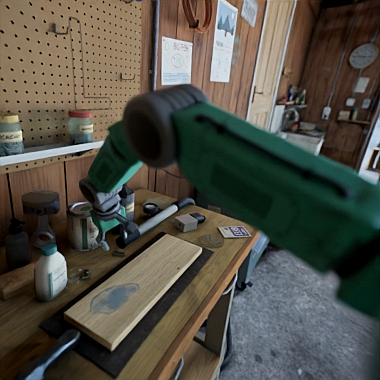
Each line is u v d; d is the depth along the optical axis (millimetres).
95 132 989
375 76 3984
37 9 739
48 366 504
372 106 4072
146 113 326
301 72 4315
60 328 588
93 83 930
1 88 705
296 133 3873
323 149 4525
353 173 265
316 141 3759
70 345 533
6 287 649
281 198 258
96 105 963
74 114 823
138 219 1054
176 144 329
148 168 1376
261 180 265
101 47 923
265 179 262
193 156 320
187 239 958
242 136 280
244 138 279
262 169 261
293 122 4442
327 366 1581
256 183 271
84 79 896
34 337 575
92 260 803
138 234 909
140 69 1149
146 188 1405
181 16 1302
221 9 1613
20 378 477
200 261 844
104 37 924
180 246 874
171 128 320
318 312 1919
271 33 2548
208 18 1385
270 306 1915
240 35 1944
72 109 885
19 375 481
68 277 730
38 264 625
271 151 264
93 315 600
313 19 3992
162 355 556
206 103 351
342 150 4397
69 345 531
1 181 782
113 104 1031
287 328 1760
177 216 1110
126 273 732
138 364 536
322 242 248
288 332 1733
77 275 740
